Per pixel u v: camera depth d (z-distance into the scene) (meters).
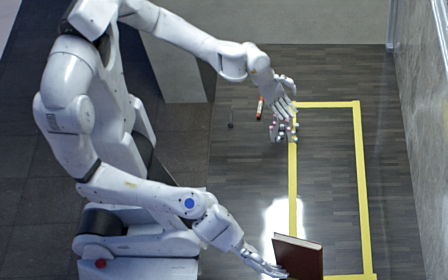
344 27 2.686
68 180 2.687
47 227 2.540
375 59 2.199
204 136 2.893
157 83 3.074
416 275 1.689
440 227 1.450
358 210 1.804
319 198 1.819
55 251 2.477
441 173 1.414
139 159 1.619
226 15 2.564
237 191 1.812
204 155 2.825
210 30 2.626
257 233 1.732
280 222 1.759
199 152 2.834
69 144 1.269
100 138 1.500
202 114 2.974
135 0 1.460
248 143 1.924
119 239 1.996
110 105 1.445
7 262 2.433
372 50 2.227
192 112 2.977
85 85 1.233
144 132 1.682
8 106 2.913
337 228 1.761
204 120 2.952
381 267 1.696
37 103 1.186
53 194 2.638
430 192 1.567
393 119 2.031
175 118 2.946
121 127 1.501
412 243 1.750
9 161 2.724
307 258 1.516
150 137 1.707
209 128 2.924
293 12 2.585
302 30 2.677
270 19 2.606
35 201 2.611
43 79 1.187
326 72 2.141
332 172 1.881
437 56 1.410
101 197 1.437
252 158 1.890
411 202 1.835
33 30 3.236
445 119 1.347
